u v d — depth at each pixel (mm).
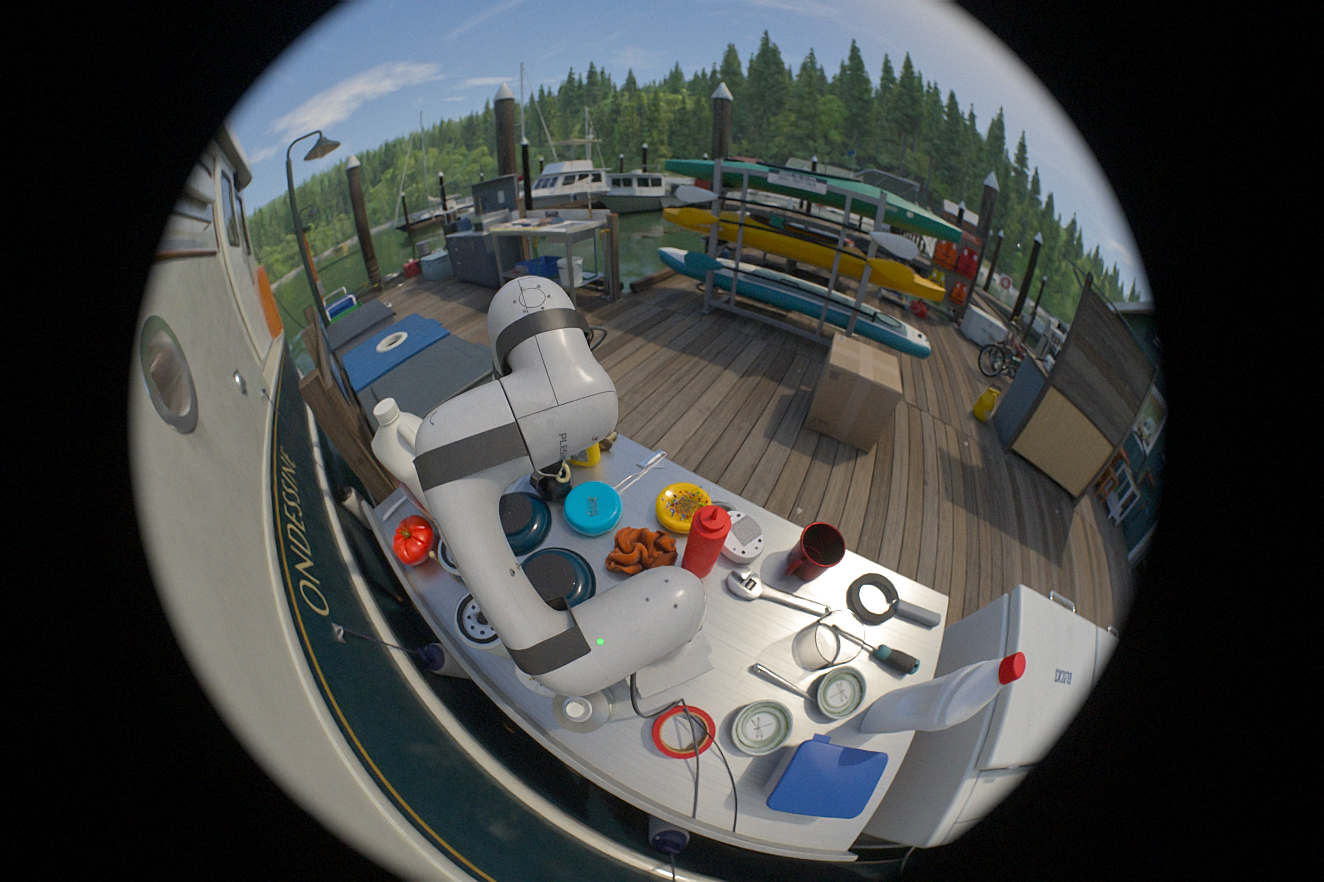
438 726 531
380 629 756
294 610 362
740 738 301
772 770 256
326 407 481
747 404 2235
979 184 30797
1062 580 737
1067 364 990
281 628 266
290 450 942
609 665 205
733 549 527
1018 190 25478
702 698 365
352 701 314
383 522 556
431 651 883
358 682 399
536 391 225
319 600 517
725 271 3109
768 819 183
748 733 308
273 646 201
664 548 544
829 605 461
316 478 1156
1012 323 2234
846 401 1785
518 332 233
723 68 44940
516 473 229
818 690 335
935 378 2649
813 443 1960
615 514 582
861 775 178
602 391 245
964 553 1238
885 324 2431
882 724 238
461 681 1028
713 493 654
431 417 204
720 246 2898
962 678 171
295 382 1575
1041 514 1242
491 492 216
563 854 227
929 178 38877
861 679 333
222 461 317
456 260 4154
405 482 429
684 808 220
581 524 565
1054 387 1185
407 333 1316
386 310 1560
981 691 127
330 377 502
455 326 3245
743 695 363
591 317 3233
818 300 2667
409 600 1429
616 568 511
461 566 187
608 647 211
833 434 1968
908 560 1295
